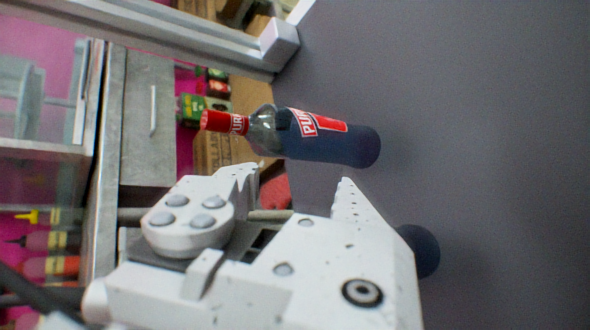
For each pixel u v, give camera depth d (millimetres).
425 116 254
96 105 928
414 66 267
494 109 212
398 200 267
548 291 178
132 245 80
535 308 182
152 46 365
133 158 851
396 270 69
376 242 78
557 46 186
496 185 206
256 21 1527
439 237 235
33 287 53
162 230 73
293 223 85
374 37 307
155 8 354
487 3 222
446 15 247
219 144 1546
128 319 64
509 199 199
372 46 308
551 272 178
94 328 51
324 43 370
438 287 231
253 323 60
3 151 768
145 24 337
